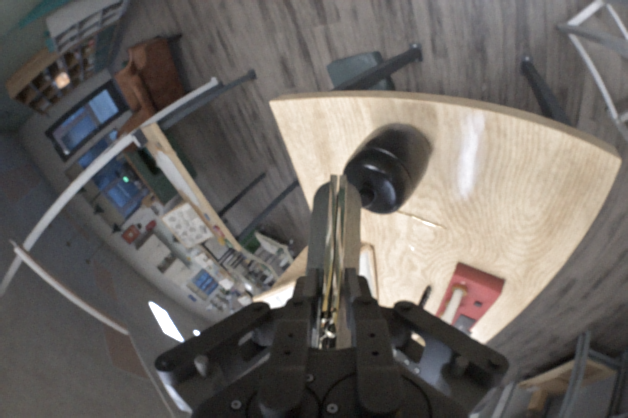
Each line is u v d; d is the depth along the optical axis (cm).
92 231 459.4
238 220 462.4
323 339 13.4
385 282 68.6
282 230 344.2
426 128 28.4
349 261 17.4
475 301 41.2
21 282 111.1
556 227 21.9
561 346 116.5
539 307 119.8
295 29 104.2
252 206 352.6
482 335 52.8
